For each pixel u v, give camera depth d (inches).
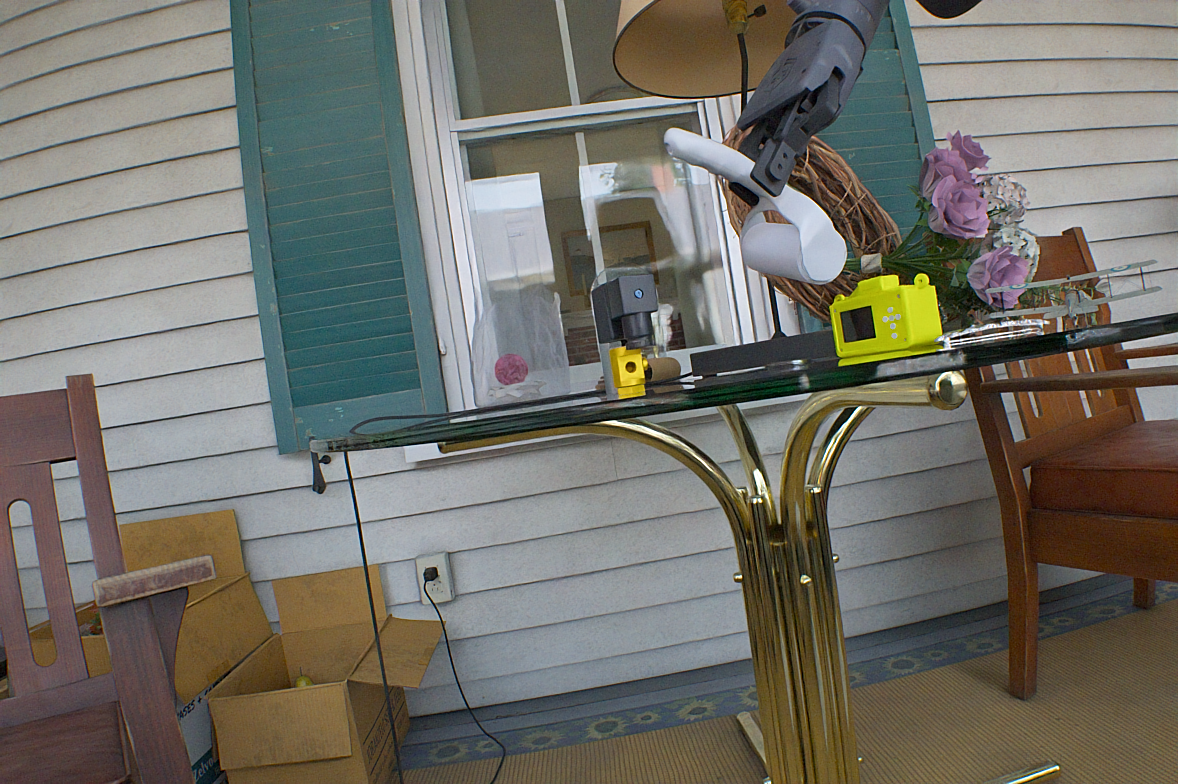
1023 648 47.03
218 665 50.43
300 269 59.92
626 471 63.89
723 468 65.09
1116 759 37.71
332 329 59.73
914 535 66.34
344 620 59.85
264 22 59.46
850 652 62.31
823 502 33.99
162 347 60.82
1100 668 49.15
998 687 50.16
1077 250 58.92
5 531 33.91
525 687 63.06
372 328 60.21
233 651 53.11
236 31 59.14
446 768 51.64
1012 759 40.71
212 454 60.75
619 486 64.25
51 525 35.61
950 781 39.99
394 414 59.99
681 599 64.09
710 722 53.43
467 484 62.91
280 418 59.18
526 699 63.18
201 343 61.11
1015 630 47.53
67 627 34.05
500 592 63.26
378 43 60.13
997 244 28.73
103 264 60.49
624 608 63.67
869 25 22.86
